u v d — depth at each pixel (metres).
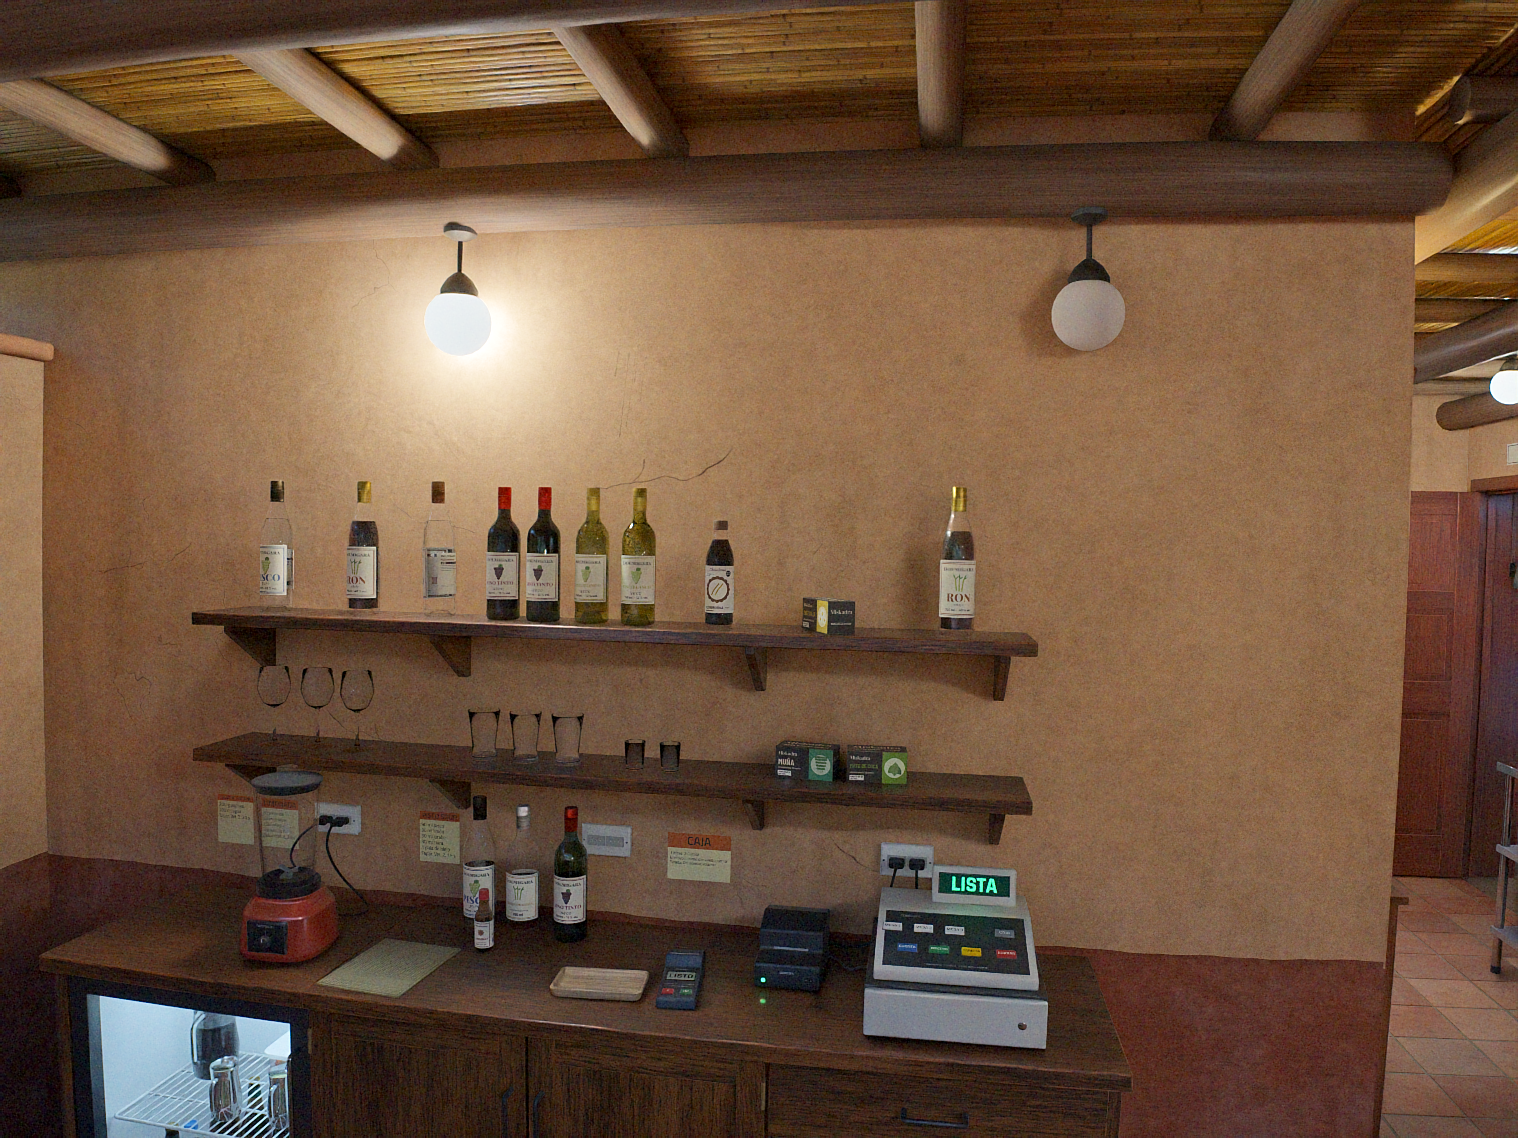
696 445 2.315
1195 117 2.128
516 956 2.155
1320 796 2.128
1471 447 5.433
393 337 2.422
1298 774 2.134
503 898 2.419
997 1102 1.754
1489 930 4.621
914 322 2.232
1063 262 2.179
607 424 2.346
